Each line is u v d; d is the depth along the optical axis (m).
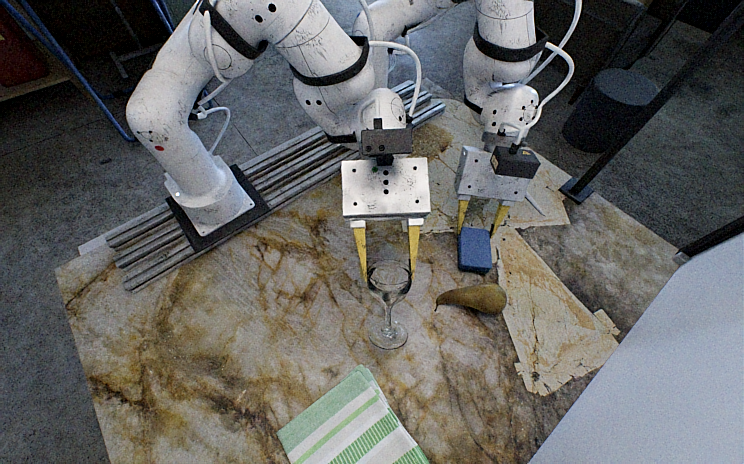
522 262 0.680
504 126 0.553
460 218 0.663
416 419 0.524
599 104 1.631
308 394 0.542
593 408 0.479
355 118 0.498
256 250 0.688
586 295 0.642
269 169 0.802
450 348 0.585
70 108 1.994
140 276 0.621
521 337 0.597
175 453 0.496
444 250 0.694
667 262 0.684
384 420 0.510
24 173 1.707
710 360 0.369
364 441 0.499
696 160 1.816
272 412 0.527
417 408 0.533
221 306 0.622
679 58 2.378
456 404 0.537
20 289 1.361
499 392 0.547
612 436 0.392
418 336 0.596
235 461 0.492
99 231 1.519
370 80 0.431
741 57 2.396
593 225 0.733
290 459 0.485
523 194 0.615
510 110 0.538
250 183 0.742
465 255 0.652
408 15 0.663
